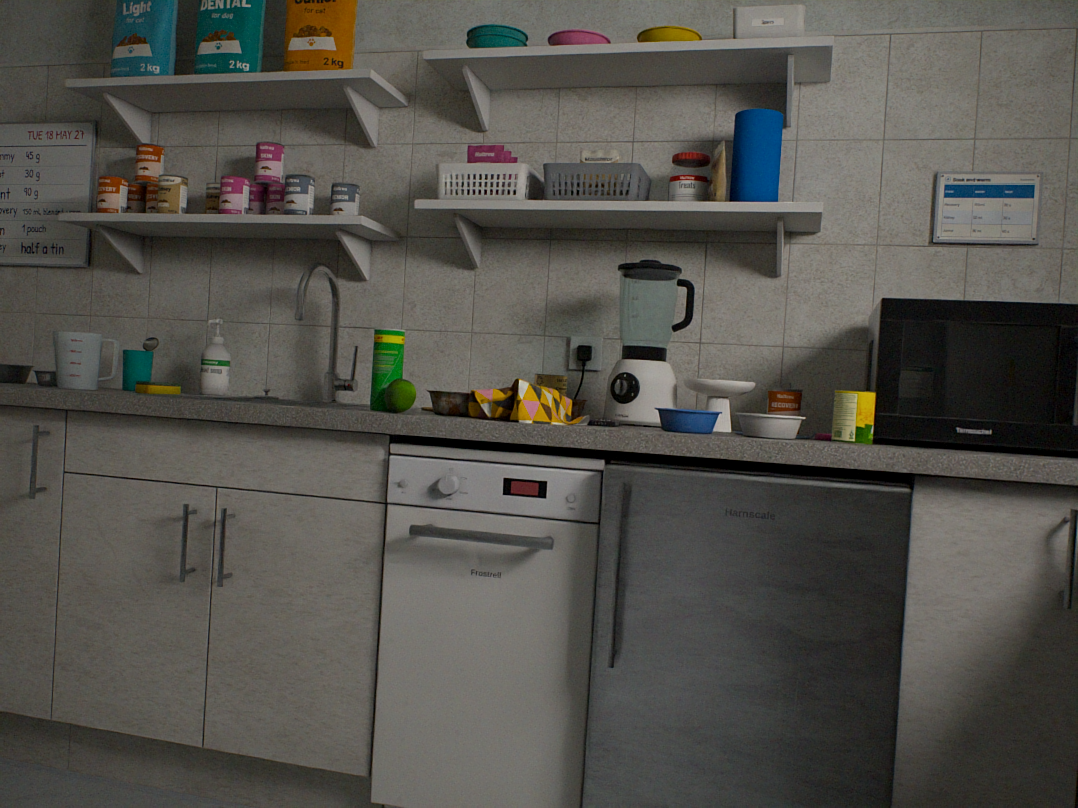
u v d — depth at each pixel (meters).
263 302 2.749
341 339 2.685
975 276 2.257
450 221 2.513
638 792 1.817
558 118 2.522
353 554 2.035
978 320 1.858
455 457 1.965
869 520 1.708
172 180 2.588
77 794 2.206
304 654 2.066
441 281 2.607
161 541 2.159
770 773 1.753
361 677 2.031
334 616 2.047
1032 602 1.693
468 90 2.586
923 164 2.287
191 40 2.811
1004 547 1.705
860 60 2.324
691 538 1.790
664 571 1.803
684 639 1.794
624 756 1.823
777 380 2.376
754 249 2.390
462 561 1.959
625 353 2.232
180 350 2.821
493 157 2.358
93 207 2.900
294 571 2.072
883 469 1.720
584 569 1.892
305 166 2.713
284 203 2.505
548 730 1.912
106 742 2.275
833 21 2.341
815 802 1.732
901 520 1.694
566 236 2.516
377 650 2.024
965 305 1.864
